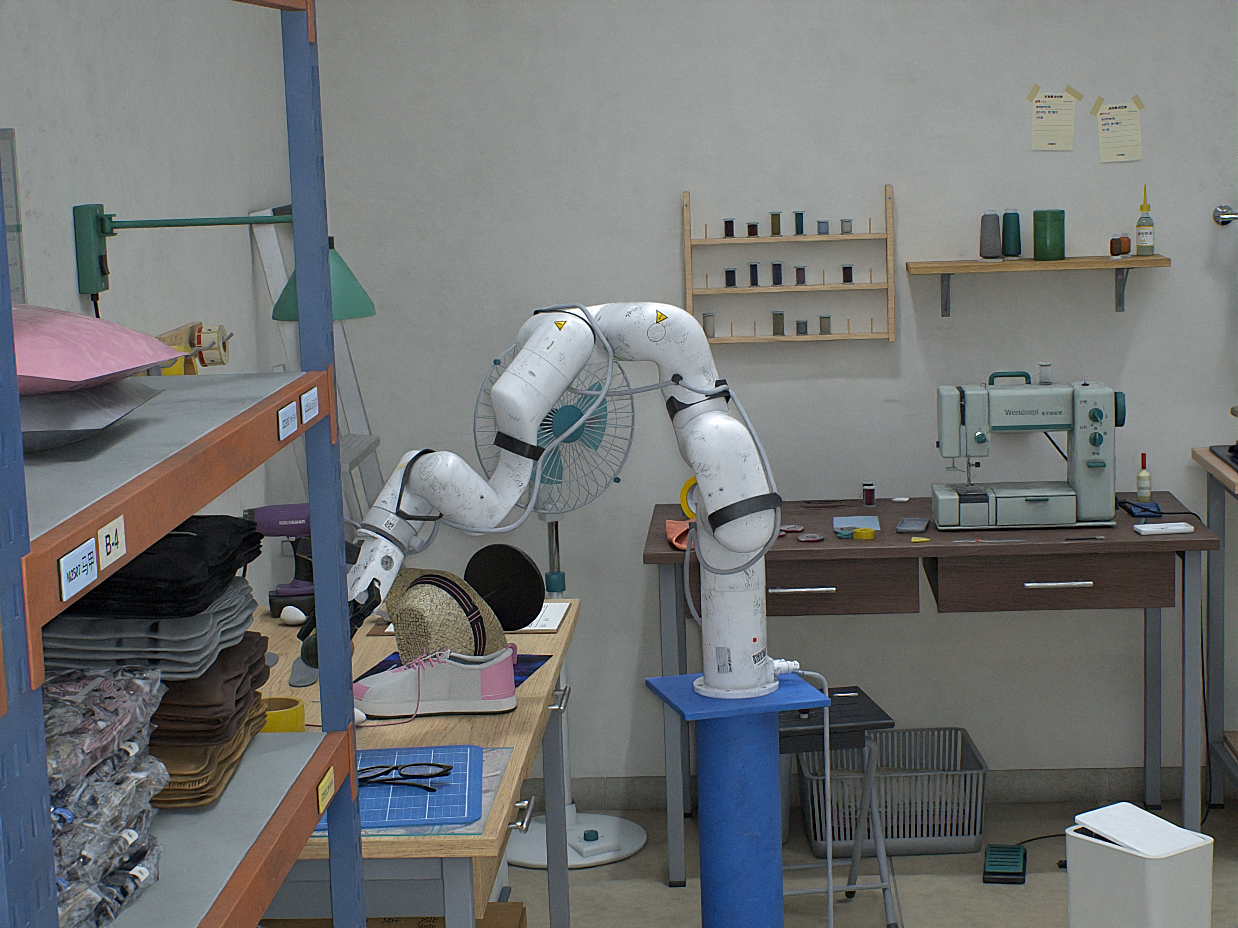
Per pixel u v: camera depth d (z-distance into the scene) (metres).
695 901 4.990
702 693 3.411
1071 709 5.561
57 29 3.407
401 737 3.354
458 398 5.531
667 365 3.311
